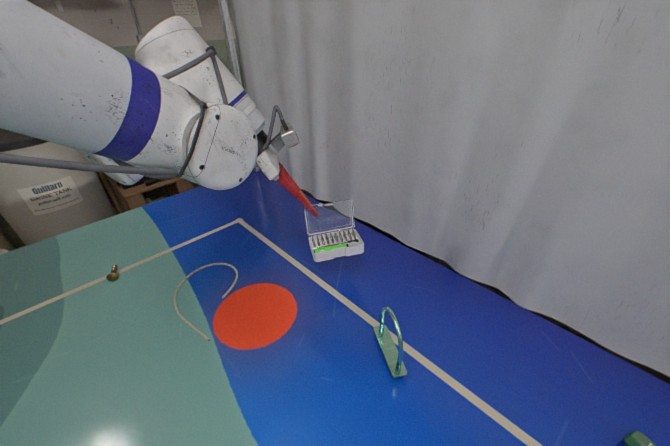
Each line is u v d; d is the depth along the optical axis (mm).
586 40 396
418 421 441
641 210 428
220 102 480
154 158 310
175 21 438
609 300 501
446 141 589
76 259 774
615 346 517
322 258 616
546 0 409
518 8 435
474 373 497
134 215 947
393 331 568
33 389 497
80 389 495
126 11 1756
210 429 440
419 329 570
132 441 430
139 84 273
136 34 1827
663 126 376
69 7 1593
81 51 236
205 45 472
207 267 734
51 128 240
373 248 775
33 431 445
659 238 427
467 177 598
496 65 484
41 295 673
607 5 371
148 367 523
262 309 621
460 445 414
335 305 624
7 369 528
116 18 1737
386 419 444
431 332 564
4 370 526
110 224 907
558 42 412
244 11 884
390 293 647
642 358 497
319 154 903
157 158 312
